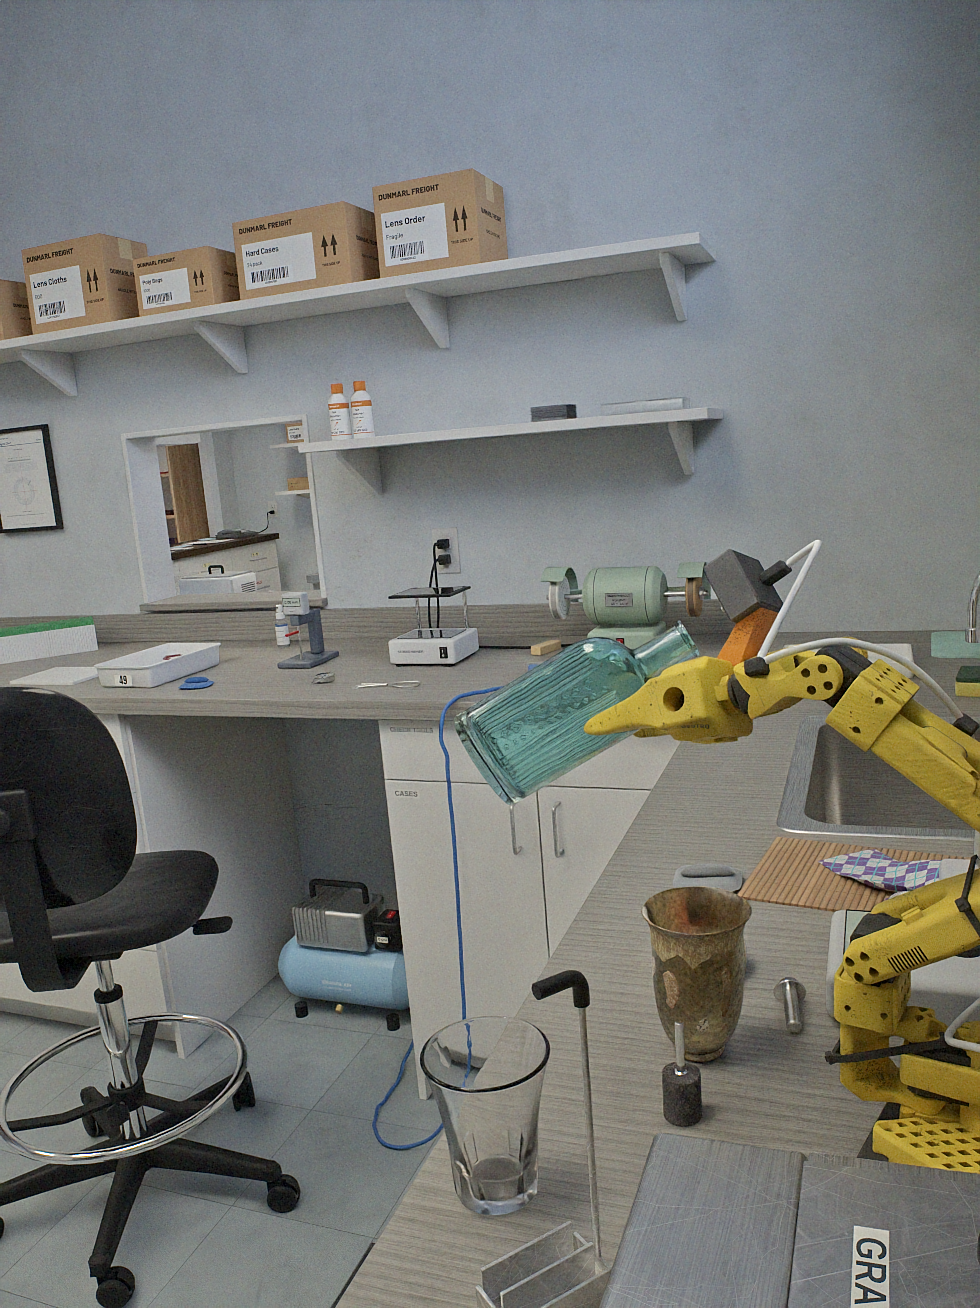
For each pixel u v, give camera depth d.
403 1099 2.201
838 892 1.000
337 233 2.248
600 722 0.652
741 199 2.157
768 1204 0.384
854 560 2.237
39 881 1.541
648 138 2.194
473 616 2.556
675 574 2.380
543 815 1.928
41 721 1.477
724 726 0.603
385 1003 2.462
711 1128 0.676
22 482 2.962
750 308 2.199
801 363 2.188
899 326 2.106
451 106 2.323
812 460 2.223
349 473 2.610
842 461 2.202
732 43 2.096
